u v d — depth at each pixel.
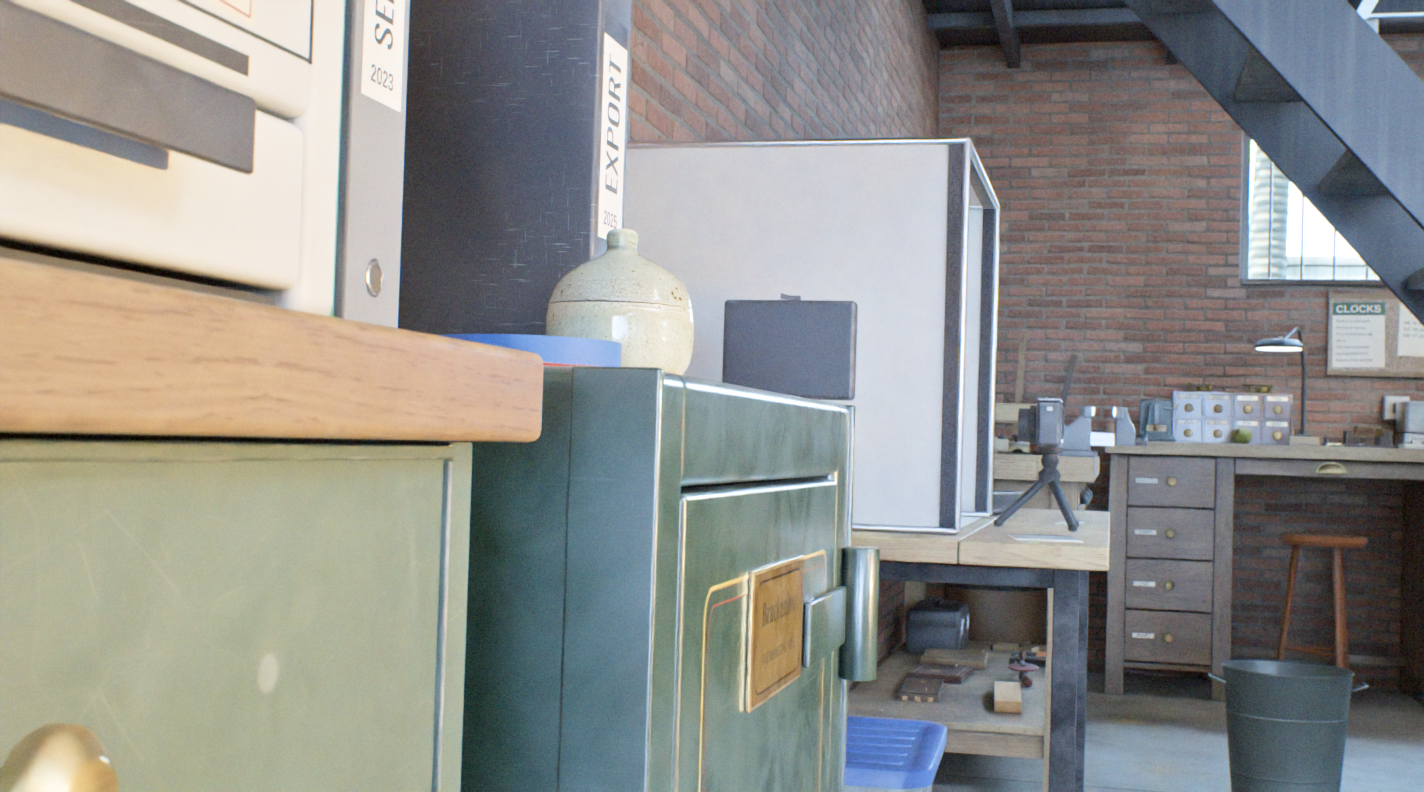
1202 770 4.486
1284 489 6.305
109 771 0.343
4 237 0.432
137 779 0.411
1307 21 3.105
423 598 0.581
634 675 0.717
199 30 0.510
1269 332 6.340
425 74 1.233
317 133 0.584
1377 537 6.218
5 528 0.360
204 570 0.440
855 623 1.226
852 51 4.475
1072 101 6.549
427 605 0.585
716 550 0.840
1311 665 4.062
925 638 5.343
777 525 0.994
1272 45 3.118
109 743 0.400
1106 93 6.516
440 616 0.594
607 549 0.722
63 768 0.330
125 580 0.404
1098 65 6.529
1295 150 3.716
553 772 0.727
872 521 2.063
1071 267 6.524
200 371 0.390
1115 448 5.852
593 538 0.724
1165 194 6.448
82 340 0.345
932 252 2.058
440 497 0.594
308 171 0.581
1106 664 5.872
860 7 4.612
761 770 0.964
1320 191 3.683
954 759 4.535
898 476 2.058
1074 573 1.939
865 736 2.350
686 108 2.777
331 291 0.598
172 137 0.449
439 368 0.528
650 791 0.717
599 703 0.720
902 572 1.990
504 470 0.738
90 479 0.390
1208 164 6.417
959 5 6.057
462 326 1.218
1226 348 6.373
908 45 5.688
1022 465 3.940
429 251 1.227
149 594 0.415
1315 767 3.816
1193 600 5.807
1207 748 4.828
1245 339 6.360
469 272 1.218
